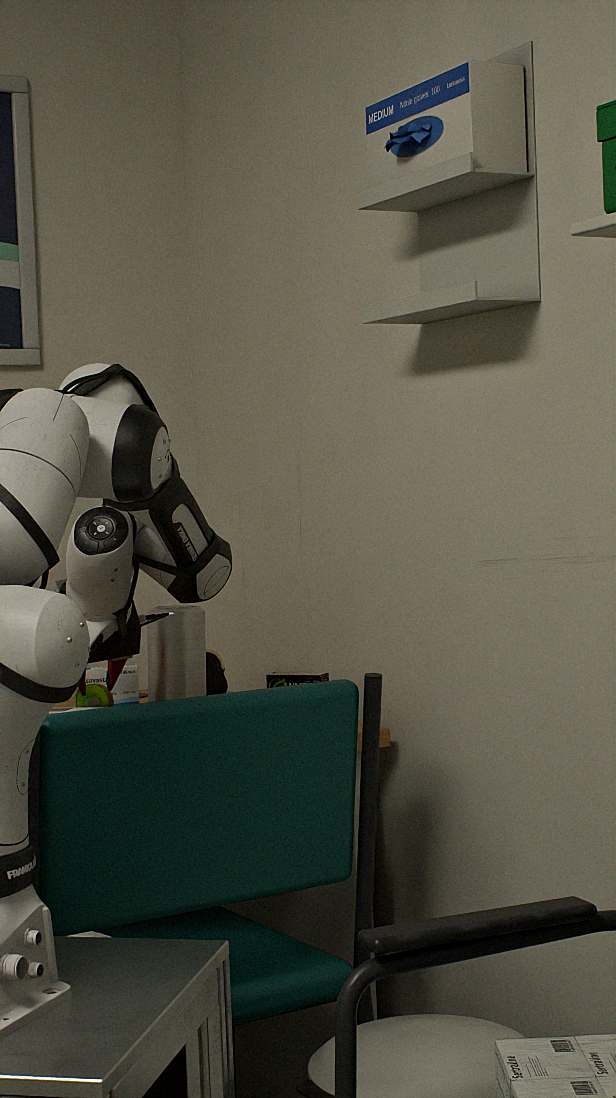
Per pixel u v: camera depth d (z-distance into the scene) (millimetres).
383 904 2271
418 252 2097
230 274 2607
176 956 1616
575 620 1841
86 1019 1436
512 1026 1999
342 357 2292
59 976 1566
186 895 1884
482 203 1956
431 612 2116
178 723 1843
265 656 2568
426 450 2106
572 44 1789
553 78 1823
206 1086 1645
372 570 2248
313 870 1976
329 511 2351
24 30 2613
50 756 1766
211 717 1865
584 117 1777
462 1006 2100
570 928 1552
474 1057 1735
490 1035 1798
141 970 1575
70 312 2658
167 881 1868
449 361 2045
